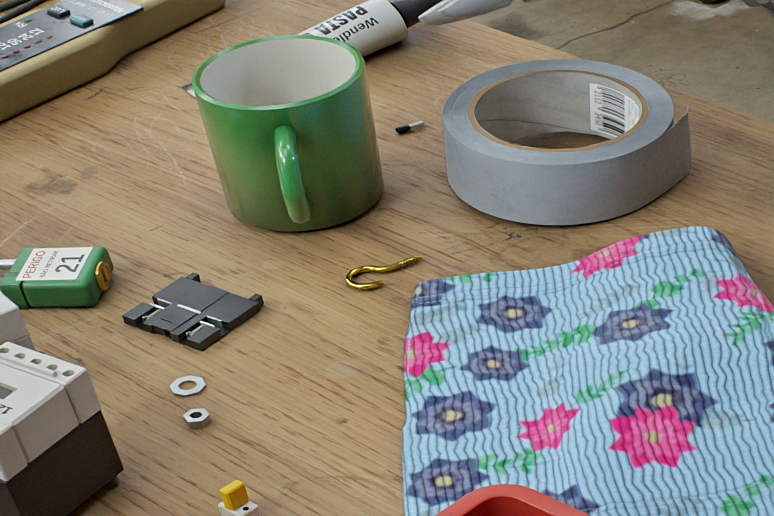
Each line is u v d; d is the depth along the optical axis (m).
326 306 1.015
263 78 1.089
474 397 0.934
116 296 1.042
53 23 1.243
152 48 1.266
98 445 0.894
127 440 0.943
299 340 0.994
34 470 0.865
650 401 0.891
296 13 1.284
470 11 1.047
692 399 0.892
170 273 1.055
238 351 0.992
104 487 0.916
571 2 2.844
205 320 1.009
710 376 0.901
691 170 1.083
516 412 0.923
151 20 1.260
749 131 1.109
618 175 1.032
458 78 1.192
